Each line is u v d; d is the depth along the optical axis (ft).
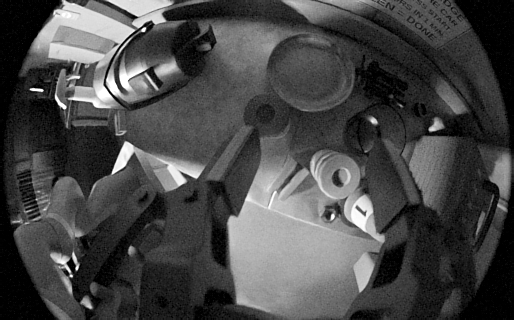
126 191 1.739
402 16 0.305
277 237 4.205
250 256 4.504
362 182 0.817
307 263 4.130
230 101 0.957
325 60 0.764
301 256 4.136
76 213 0.895
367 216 0.627
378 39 0.575
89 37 0.811
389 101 0.654
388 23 0.447
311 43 0.756
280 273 4.382
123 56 0.523
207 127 1.015
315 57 0.774
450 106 0.528
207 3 0.711
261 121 0.606
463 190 0.234
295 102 0.828
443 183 0.378
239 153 0.183
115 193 1.569
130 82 0.604
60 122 10.251
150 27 0.501
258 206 4.188
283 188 0.919
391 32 0.502
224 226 0.173
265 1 0.640
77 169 7.778
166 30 0.503
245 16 0.837
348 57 0.676
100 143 5.826
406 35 0.428
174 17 0.888
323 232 3.896
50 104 7.646
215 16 0.880
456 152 0.312
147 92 0.700
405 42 0.458
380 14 0.420
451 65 0.277
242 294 4.926
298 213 0.963
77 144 7.244
